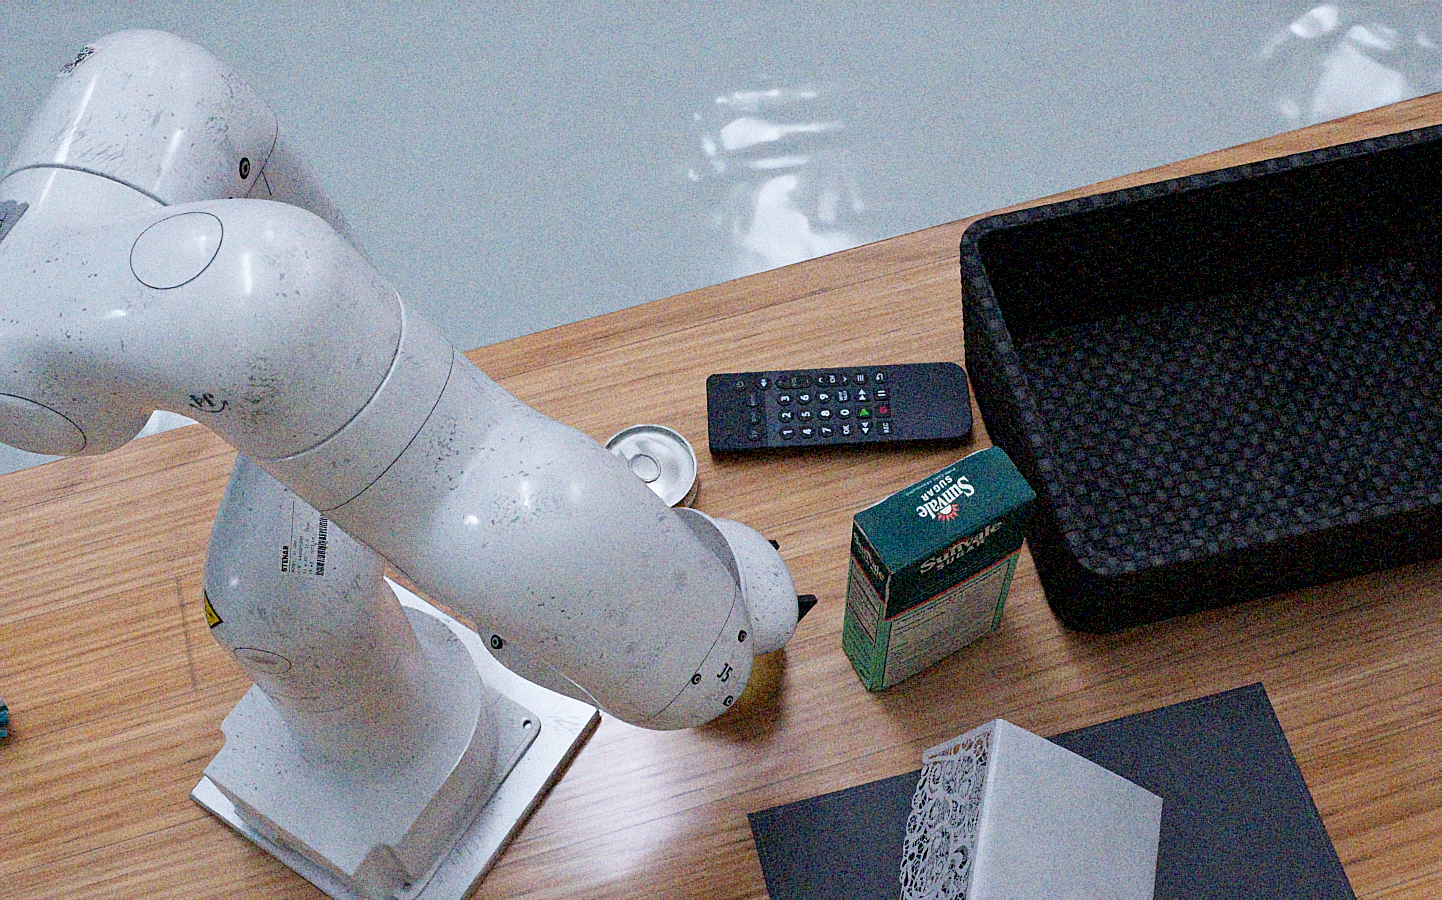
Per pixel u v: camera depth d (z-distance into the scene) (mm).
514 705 995
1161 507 1057
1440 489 931
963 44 2280
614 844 970
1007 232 1031
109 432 592
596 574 610
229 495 766
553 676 702
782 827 968
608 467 623
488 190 2185
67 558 1071
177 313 533
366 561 766
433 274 2123
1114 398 1096
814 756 992
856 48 2283
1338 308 1124
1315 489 1059
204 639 1041
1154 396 1096
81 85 614
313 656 758
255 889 964
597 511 607
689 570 651
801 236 2134
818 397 1086
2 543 1077
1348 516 925
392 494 596
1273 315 1123
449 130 2235
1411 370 1099
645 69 2276
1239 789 971
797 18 2312
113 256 548
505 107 2251
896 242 1170
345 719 831
